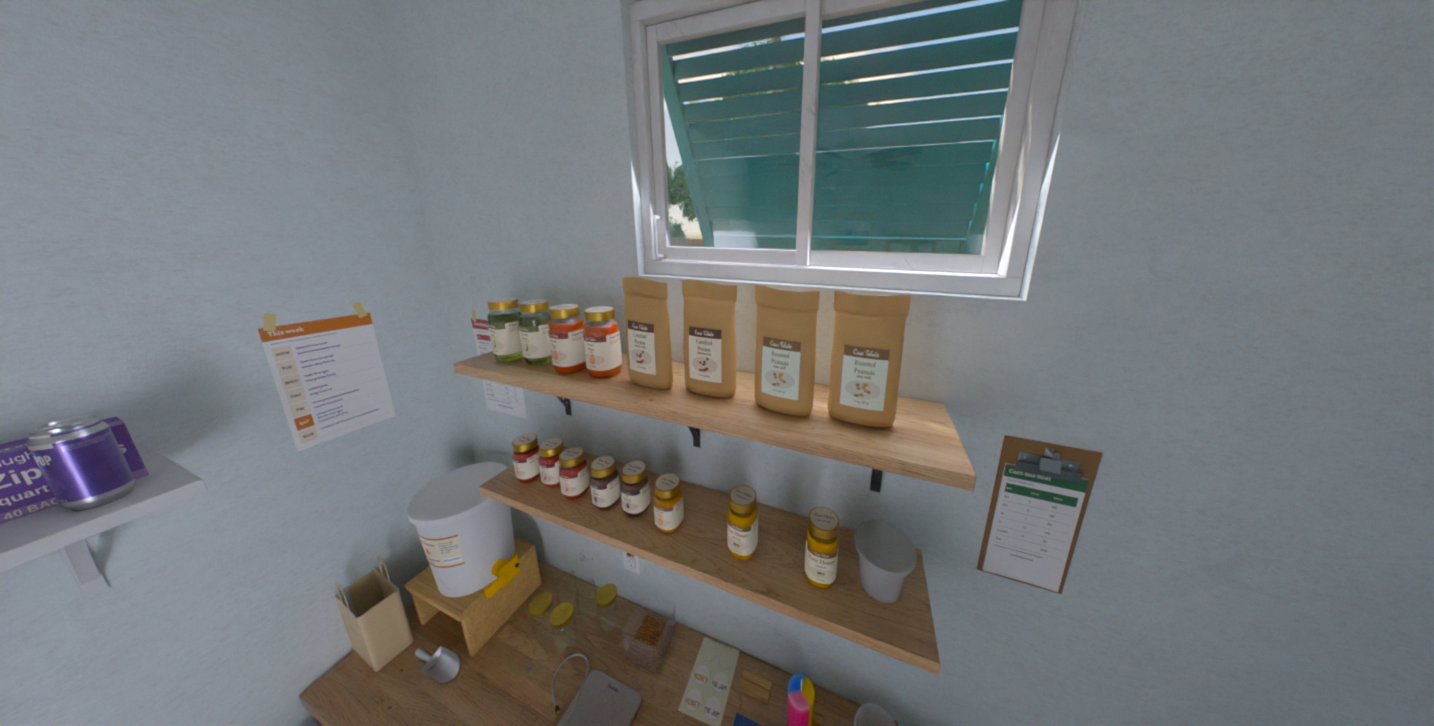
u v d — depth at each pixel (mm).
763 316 646
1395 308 482
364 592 1100
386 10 1022
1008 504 712
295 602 962
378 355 1084
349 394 1029
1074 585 708
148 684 764
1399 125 447
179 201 752
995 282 665
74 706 691
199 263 780
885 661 913
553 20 838
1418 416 496
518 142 958
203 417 801
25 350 624
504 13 882
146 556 750
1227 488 589
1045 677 772
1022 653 778
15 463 569
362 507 1079
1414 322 479
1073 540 687
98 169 670
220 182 797
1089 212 572
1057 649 749
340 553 1041
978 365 680
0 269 601
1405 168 453
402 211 1112
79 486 580
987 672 818
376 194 1050
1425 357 482
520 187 992
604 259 944
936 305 683
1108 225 567
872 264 779
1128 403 610
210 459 815
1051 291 613
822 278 778
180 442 777
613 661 1061
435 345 1230
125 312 706
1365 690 584
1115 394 614
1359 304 492
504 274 1095
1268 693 633
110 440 606
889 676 919
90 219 667
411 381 1172
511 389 1208
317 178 936
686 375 743
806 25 699
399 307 1125
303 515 963
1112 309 589
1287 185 491
